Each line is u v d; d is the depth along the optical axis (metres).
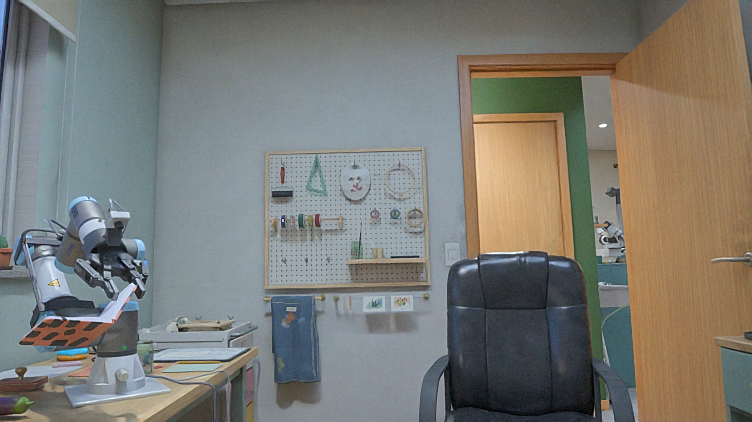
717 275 1.748
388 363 2.300
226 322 1.942
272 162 2.402
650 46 2.141
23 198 1.540
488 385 1.681
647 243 2.217
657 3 2.325
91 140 1.859
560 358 1.619
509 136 3.500
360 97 2.464
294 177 2.391
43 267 1.082
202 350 1.657
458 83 2.469
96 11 1.902
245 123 2.453
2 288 1.383
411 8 2.522
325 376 2.295
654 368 2.173
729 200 1.678
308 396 2.284
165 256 2.372
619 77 2.430
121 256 0.907
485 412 1.641
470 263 1.830
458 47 2.493
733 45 1.630
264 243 2.376
